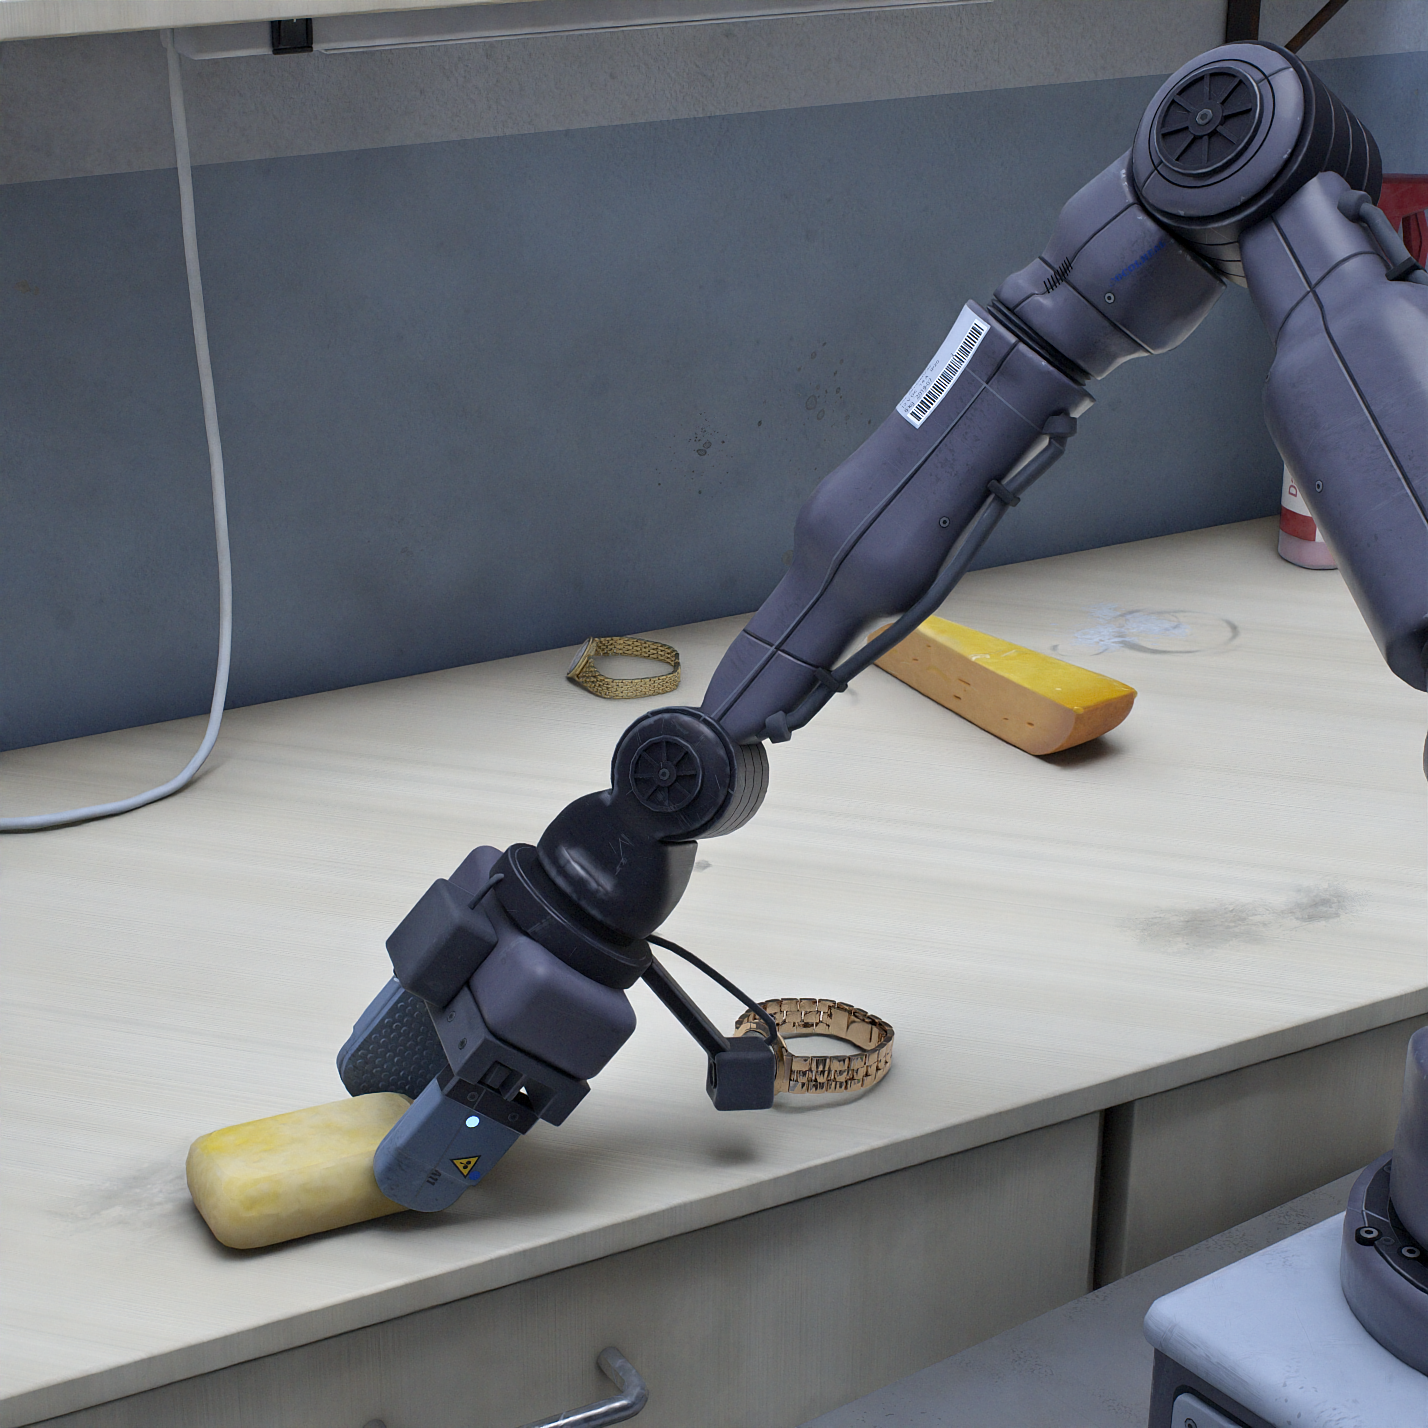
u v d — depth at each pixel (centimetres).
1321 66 180.1
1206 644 167.8
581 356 161.0
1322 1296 88.7
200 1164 107.8
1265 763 151.4
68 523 149.4
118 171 144.3
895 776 149.4
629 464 165.0
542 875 106.8
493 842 141.4
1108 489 183.1
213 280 148.8
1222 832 143.2
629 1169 113.1
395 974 107.1
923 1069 120.7
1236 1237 123.9
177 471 151.4
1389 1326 85.6
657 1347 113.7
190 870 138.1
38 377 145.9
